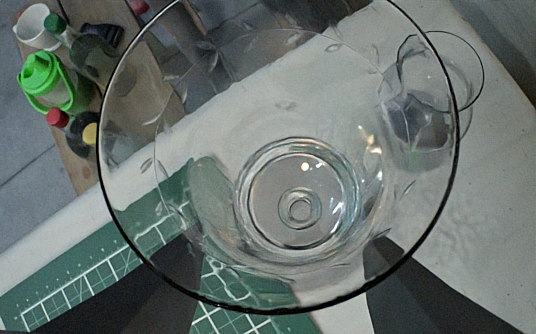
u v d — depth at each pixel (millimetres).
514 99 308
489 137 307
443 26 329
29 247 358
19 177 1375
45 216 1329
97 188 358
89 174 824
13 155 1397
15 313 346
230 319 314
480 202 300
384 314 102
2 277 358
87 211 353
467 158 308
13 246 365
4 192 1377
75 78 865
